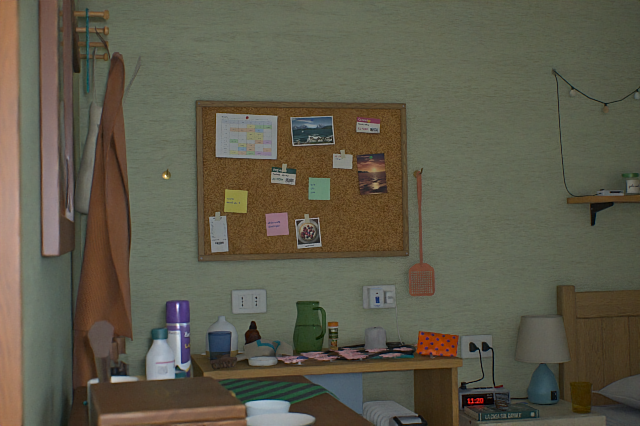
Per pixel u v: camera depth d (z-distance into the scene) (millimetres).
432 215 3326
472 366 3343
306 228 3209
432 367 2865
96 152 2160
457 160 3354
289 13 3230
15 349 837
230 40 3180
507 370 3373
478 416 2966
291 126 3208
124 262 2119
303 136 3215
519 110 3414
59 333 1543
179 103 3135
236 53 3183
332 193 3234
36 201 1052
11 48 844
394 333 3281
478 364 3349
